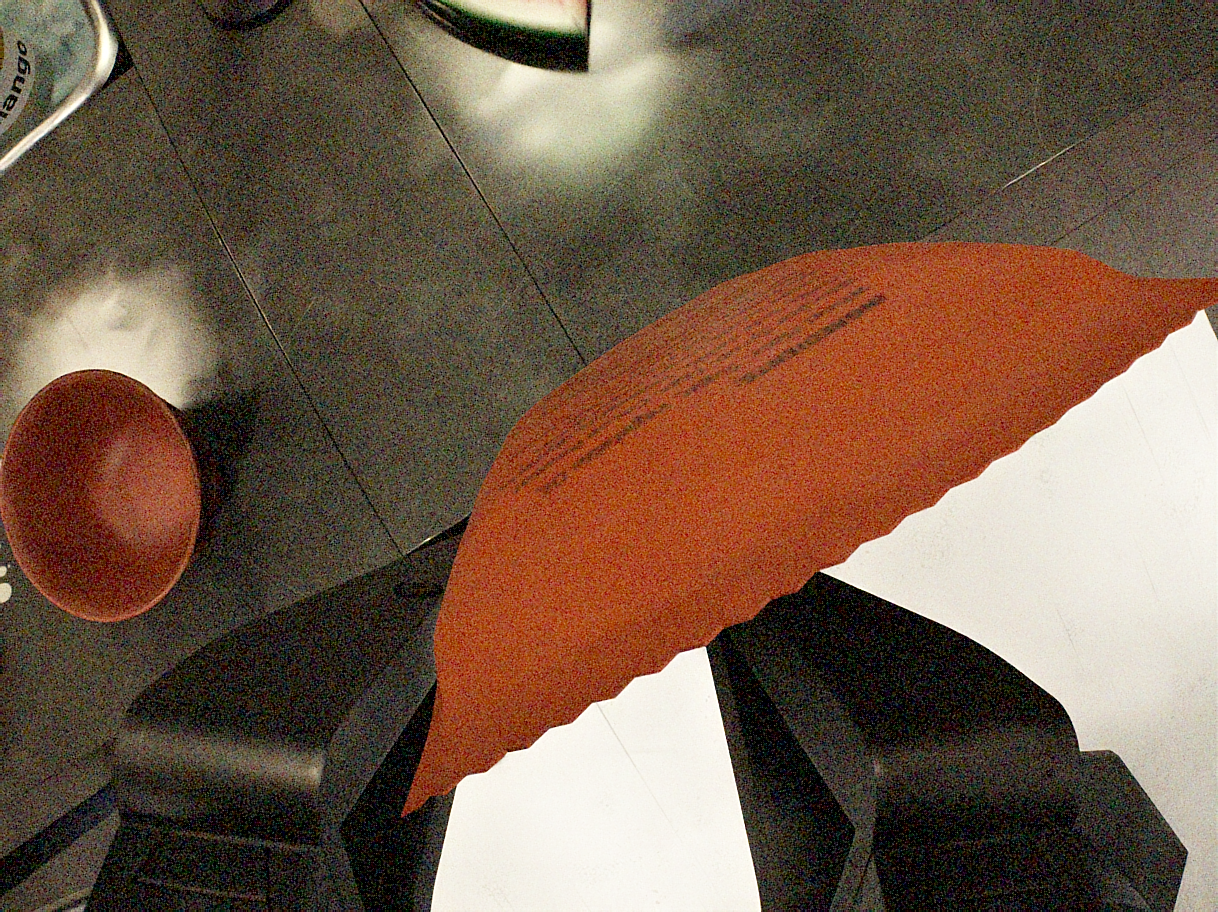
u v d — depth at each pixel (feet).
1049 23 1.122
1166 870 1.289
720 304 0.422
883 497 0.222
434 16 1.139
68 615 1.176
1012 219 4.102
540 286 1.149
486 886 1.339
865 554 1.311
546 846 1.334
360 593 0.342
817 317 0.299
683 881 1.332
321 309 1.155
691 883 1.332
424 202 1.148
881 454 0.242
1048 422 0.202
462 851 1.337
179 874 0.212
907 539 1.309
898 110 1.132
